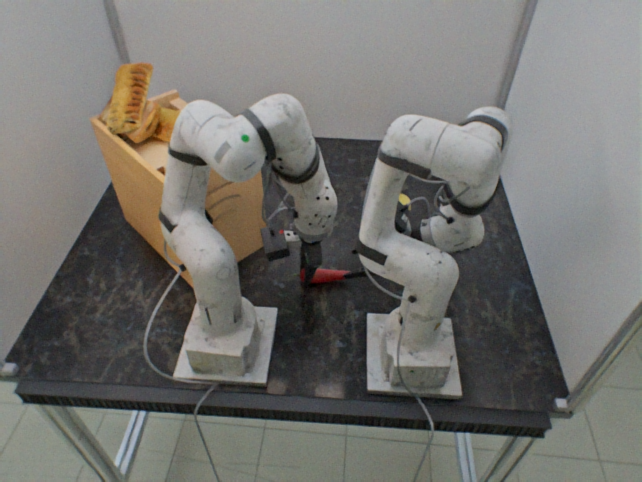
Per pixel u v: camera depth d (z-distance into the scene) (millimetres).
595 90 914
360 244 821
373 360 975
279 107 713
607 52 879
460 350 1015
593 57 929
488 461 1729
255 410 935
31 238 1046
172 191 825
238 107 1510
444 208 955
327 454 1737
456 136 699
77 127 1201
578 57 990
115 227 1257
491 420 912
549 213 1086
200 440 1764
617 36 849
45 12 1052
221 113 736
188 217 845
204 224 841
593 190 901
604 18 897
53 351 997
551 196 1081
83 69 1214
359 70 1402
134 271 1153
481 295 1119
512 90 1376
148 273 1149
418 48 1347
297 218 931
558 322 1013
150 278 1138
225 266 802
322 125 1537
